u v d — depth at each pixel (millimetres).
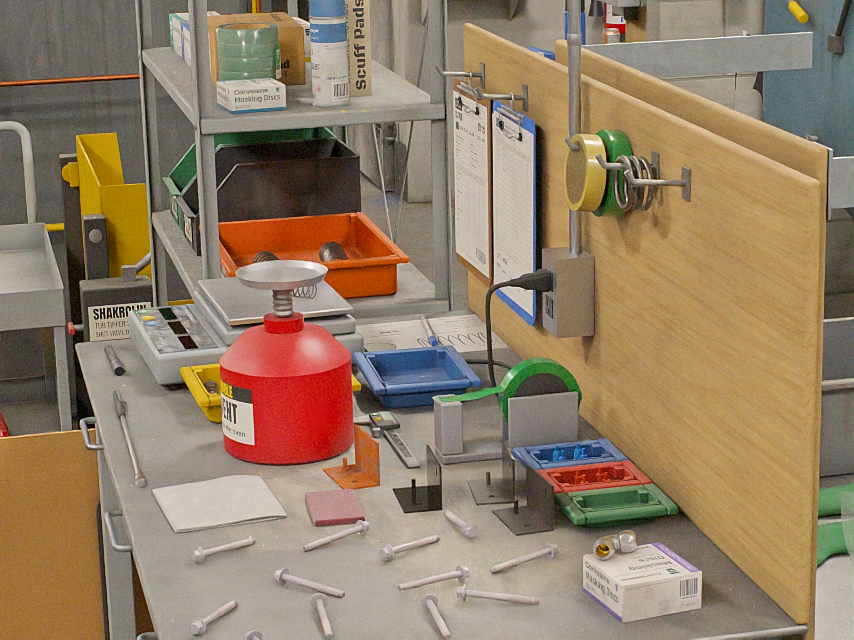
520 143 3114
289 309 2851
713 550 2495
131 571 3520
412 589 2401
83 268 5521
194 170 4534
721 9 5306
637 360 2733
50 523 3553
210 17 4067
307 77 4008
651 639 2249
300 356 2810
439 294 3763
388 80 3945
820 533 2761
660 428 2665
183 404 3115
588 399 2962
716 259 2419
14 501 3526
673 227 2553
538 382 2829
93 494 3557
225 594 2400
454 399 2817
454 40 8666
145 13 4446
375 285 3781
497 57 3285
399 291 3824
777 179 2221
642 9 5681
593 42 8813
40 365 6079
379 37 8829
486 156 3314
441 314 3582
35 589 3581
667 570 2321
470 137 3404
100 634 3635
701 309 2482
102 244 4711
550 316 2912
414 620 2314
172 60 4282
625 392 2794
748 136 2393
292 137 4568
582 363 2976
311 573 2455
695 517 2564
